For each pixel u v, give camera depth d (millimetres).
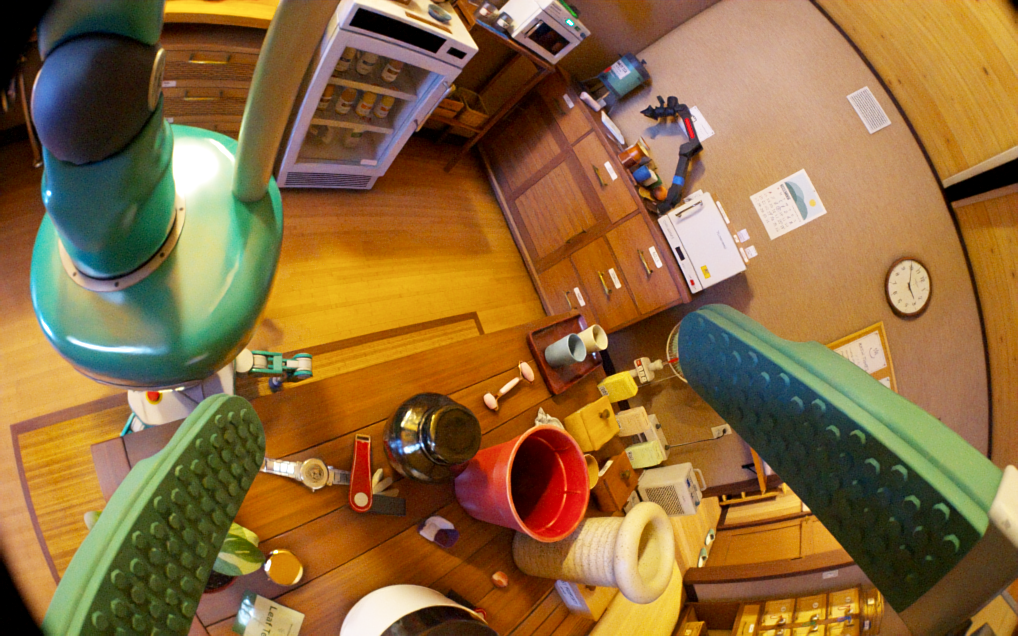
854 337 1279
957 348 849
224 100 572
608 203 1617
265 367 717
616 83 1619
